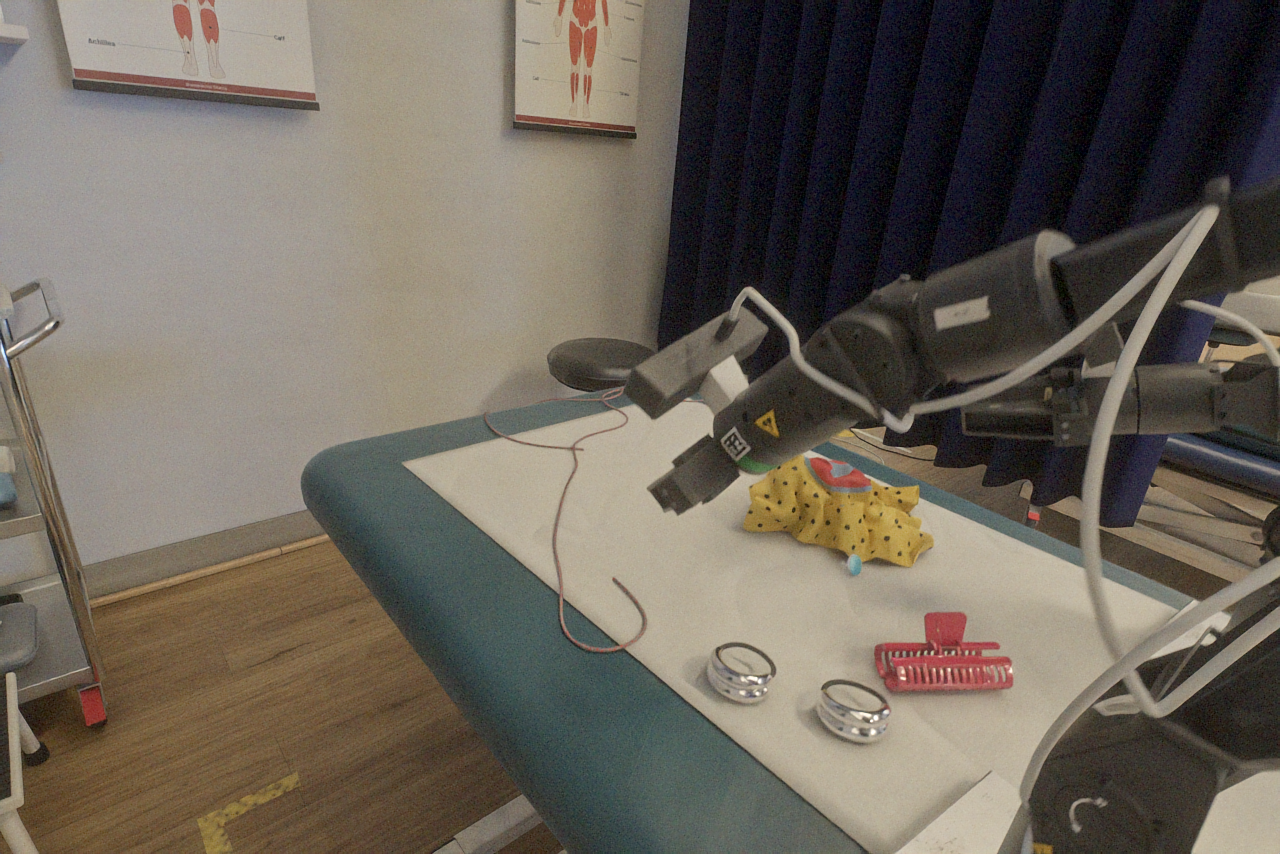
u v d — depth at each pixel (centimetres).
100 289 141.7
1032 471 164.5
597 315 230.3
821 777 48.2
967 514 87.3
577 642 58.8
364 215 170.4
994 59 142.6
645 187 224.2
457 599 63.3
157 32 130.0
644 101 212.0
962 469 275.8
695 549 73.7
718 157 202.6
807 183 191.4
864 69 172.3
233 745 129.3
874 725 50.3
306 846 112.8
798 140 183.5
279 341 168.0
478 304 199.8
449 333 197.0
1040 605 69.6
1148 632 67.0
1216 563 194.8
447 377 201.7
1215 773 26.8
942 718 54.2
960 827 43.5
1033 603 69.8
